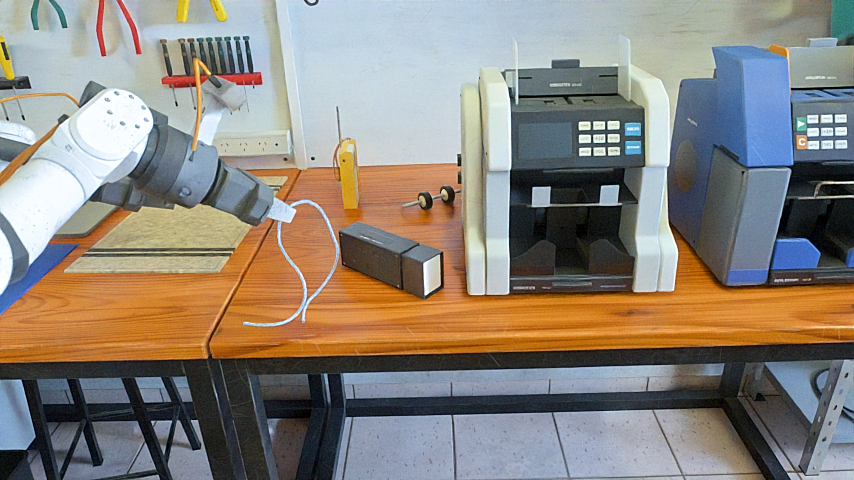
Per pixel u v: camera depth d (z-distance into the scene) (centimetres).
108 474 167.7
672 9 138.3
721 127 94.2
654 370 185.7
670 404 181.9
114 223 128.4
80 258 113.4
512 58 143.3
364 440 176.4
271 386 188.5
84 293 102.6
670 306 93.3
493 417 183.1
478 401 183.2
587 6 138.1
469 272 94.6
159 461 143.4
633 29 140.3
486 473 164.1
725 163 93.3
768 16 138.8
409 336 88.6
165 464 145.1
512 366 91.8
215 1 134.6
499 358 91.1
